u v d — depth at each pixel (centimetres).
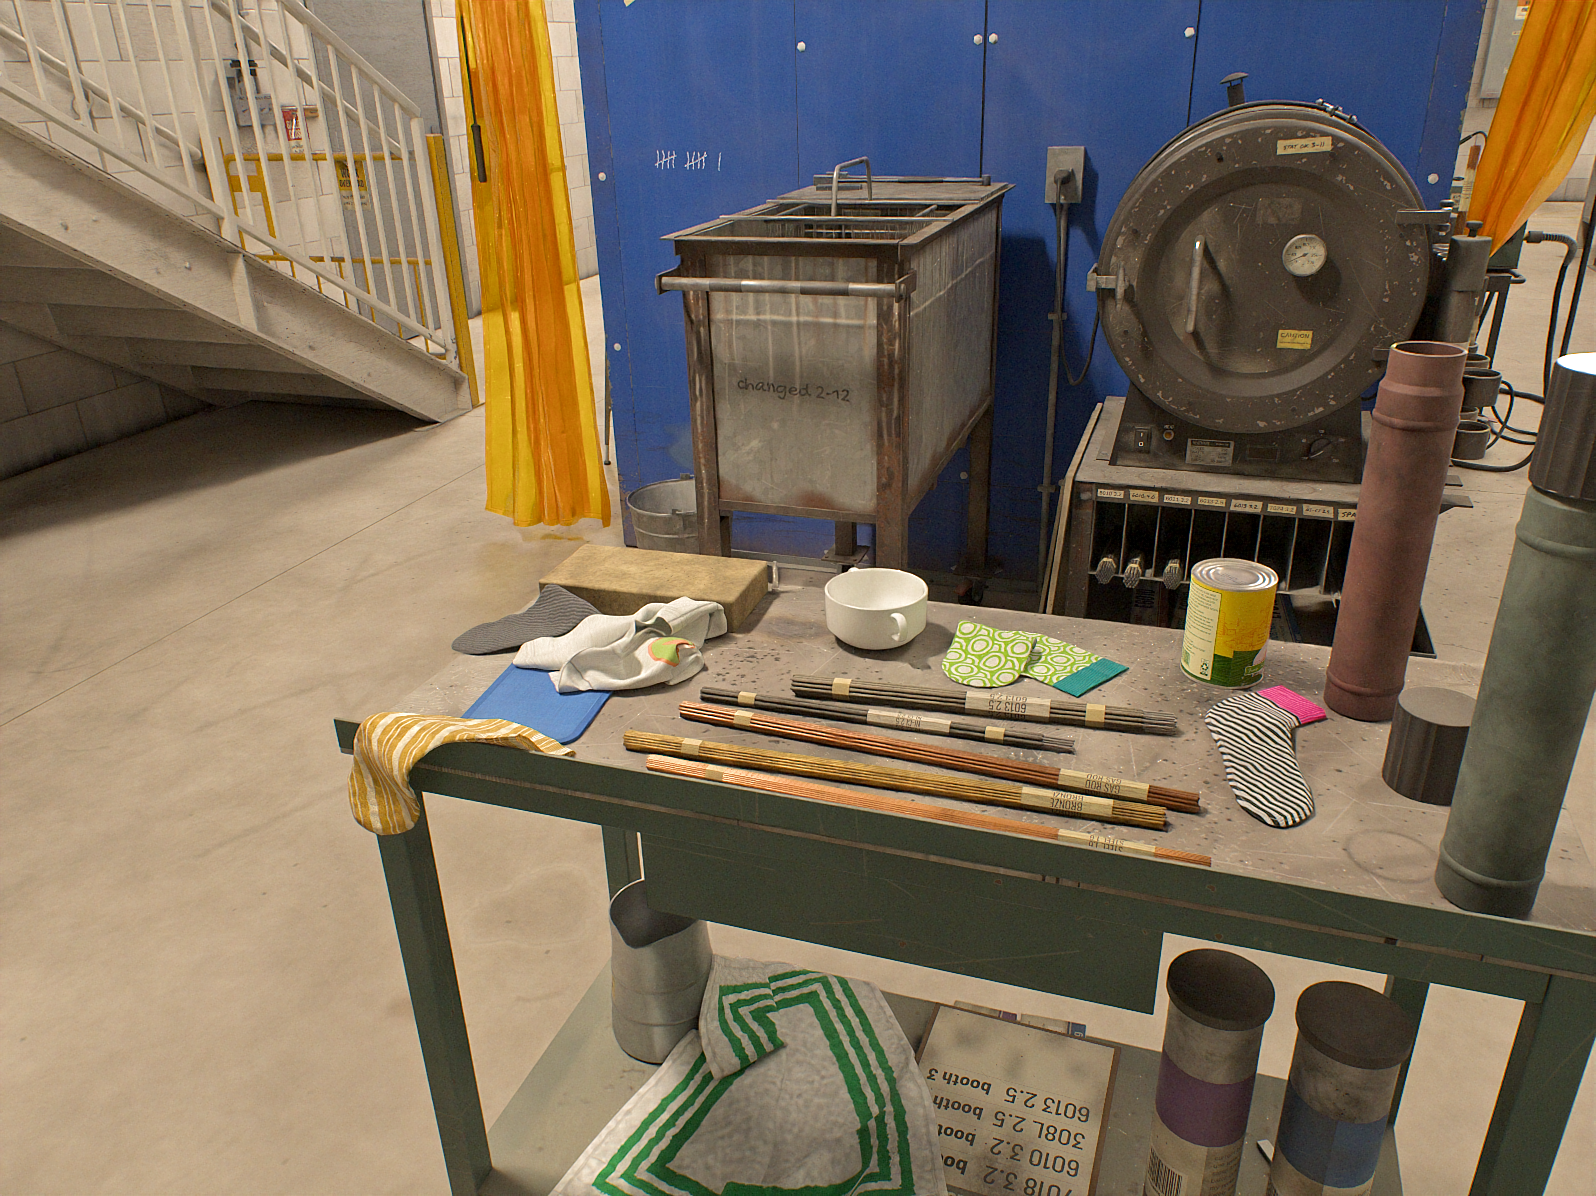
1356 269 204.9
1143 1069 141.4
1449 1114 163.4
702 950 142.2
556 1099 139.5
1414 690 95.4
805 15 285.4
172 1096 172.2
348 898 212.6
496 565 354.0
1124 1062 142.4
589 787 97.6
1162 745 102.3
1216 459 231.1
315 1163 160.9
